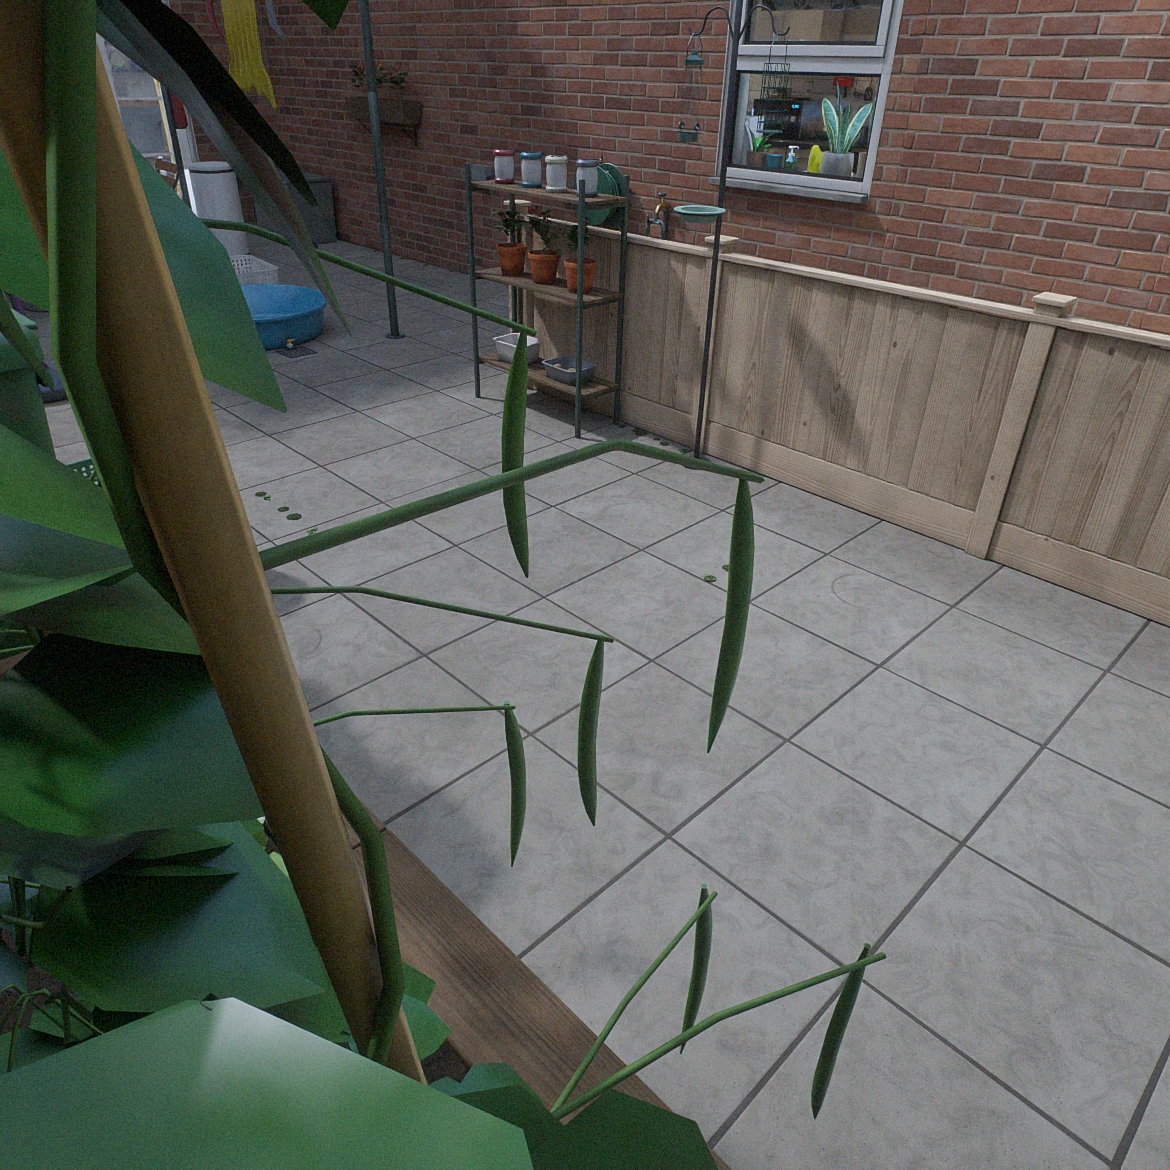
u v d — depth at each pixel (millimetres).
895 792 2015
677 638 2536
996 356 2718
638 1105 208
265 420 3972
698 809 1958
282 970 330
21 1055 616
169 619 307
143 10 238
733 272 3311
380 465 3562
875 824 1927
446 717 2211
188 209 180
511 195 3965
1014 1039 1507
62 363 105
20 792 229
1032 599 2761
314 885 175
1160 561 2591
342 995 200
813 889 1771
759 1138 1360
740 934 1677
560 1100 368
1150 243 3505
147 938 306
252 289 5427
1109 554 2683
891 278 4326
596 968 1609
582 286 3517
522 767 683
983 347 2741
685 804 1969
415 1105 99
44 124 95
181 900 324
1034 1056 1482
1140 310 3614
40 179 99
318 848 170
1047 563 2831
